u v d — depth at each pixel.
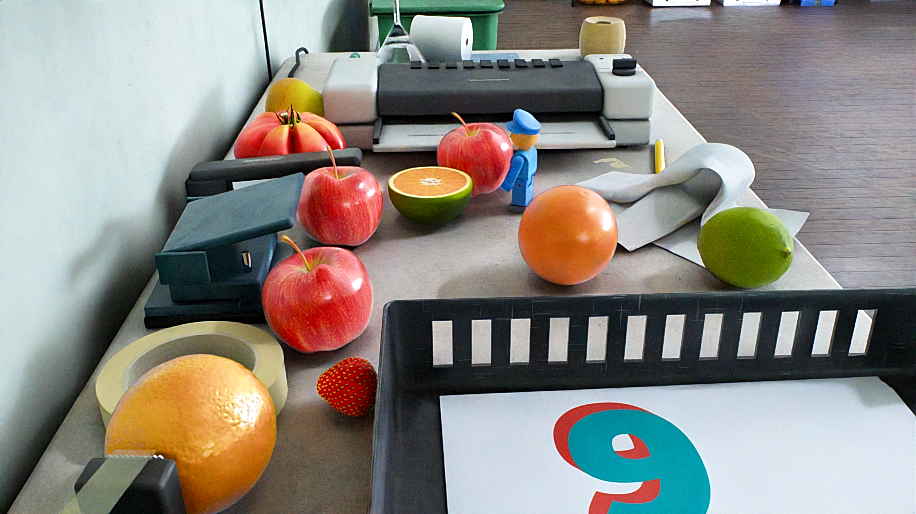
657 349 0.509
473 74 0.904
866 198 2.647
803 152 3.030
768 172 2.853
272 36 1.281
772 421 0.478
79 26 0.570
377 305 0.610
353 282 0.528
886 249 2.322
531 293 0.625
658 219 0.700
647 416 0.483
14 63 0.479
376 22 3.942
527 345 0.562
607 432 0.470
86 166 0.576
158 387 0.389
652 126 0.981
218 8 0.952
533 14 5.373
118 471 0.361
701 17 5.267
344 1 2.422
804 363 0.519
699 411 0.487
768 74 4.014
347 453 0.464
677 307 0.497
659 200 0.713
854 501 0.421
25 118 0.490
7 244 0.466
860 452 0.454
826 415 0.483
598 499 0.423
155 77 0.726
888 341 0.514
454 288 0.632
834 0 5.596
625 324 0.501
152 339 0.526
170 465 0.365
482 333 0.575
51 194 0.522
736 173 0.700
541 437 0.466
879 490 0.428
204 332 0.533
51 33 0.527
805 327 0.507
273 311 0.525
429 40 1.197
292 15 1.477
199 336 0.531
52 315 0.519
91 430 0.483
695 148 0.753
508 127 0.725
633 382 0.516
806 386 0.508
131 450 0.379
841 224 2.471
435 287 0.634
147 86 0.705
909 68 4.108
